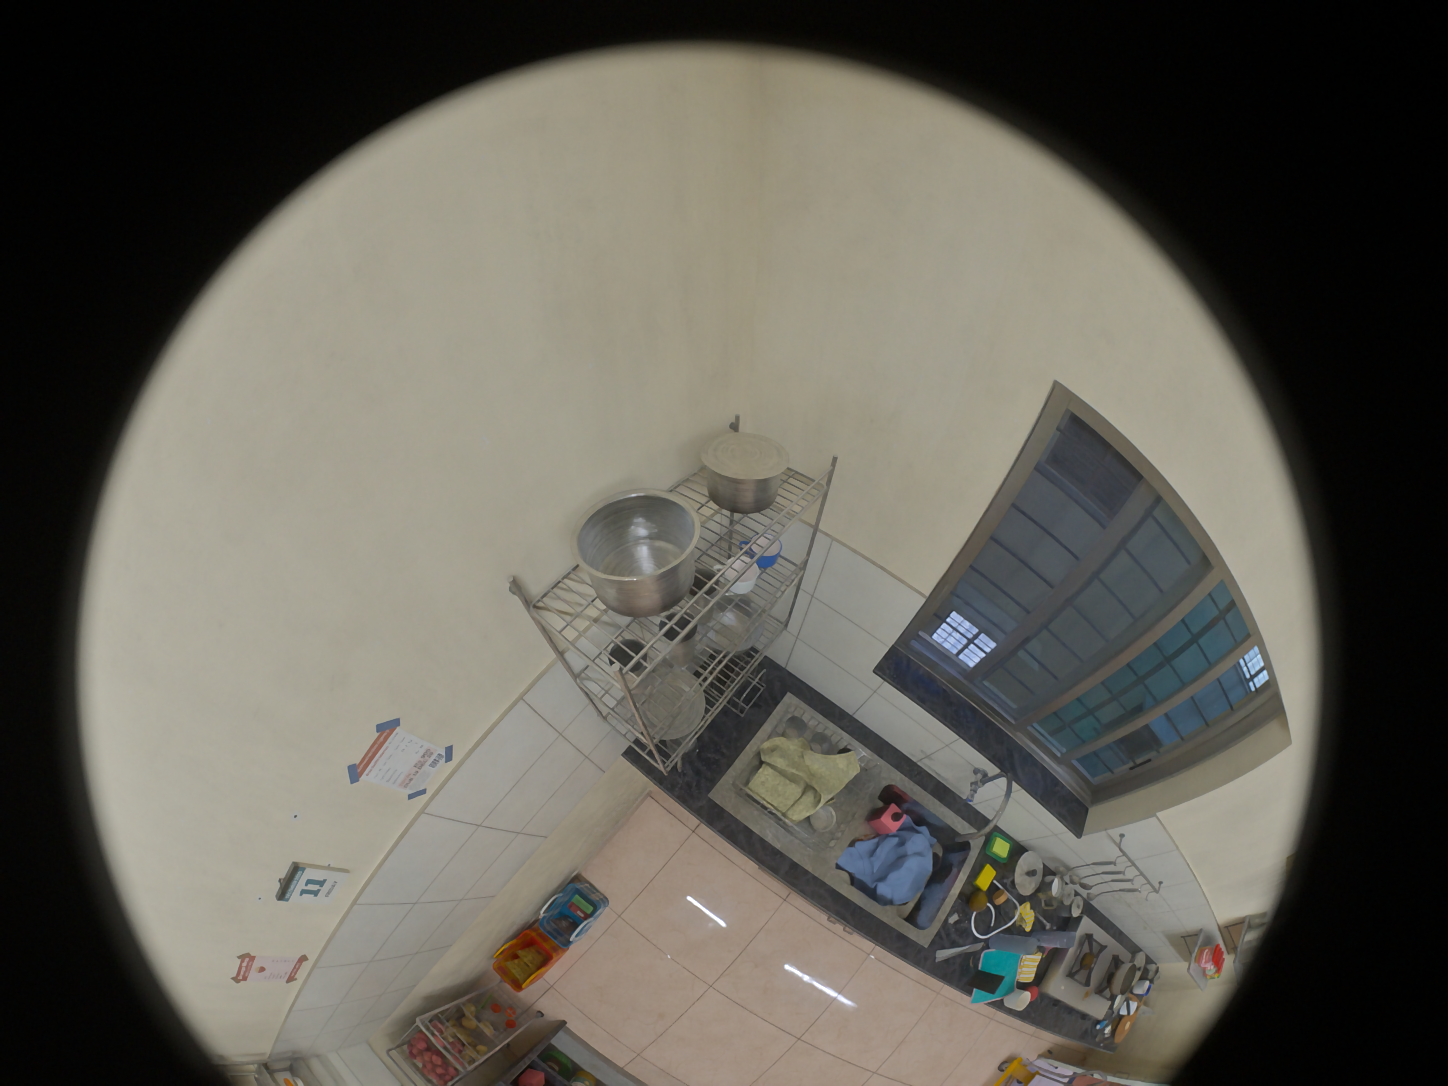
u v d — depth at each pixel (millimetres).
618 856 1890
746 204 288
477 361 268
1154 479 254
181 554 89
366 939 533
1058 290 151
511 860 1019
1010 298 220
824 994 1514
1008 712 915
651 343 419
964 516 562
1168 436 155
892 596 825
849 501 729
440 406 271
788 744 1263
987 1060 1077
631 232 252
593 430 459
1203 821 298
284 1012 254
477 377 281
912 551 707
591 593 689
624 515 542
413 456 283
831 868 1105
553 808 1072
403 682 430
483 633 520
